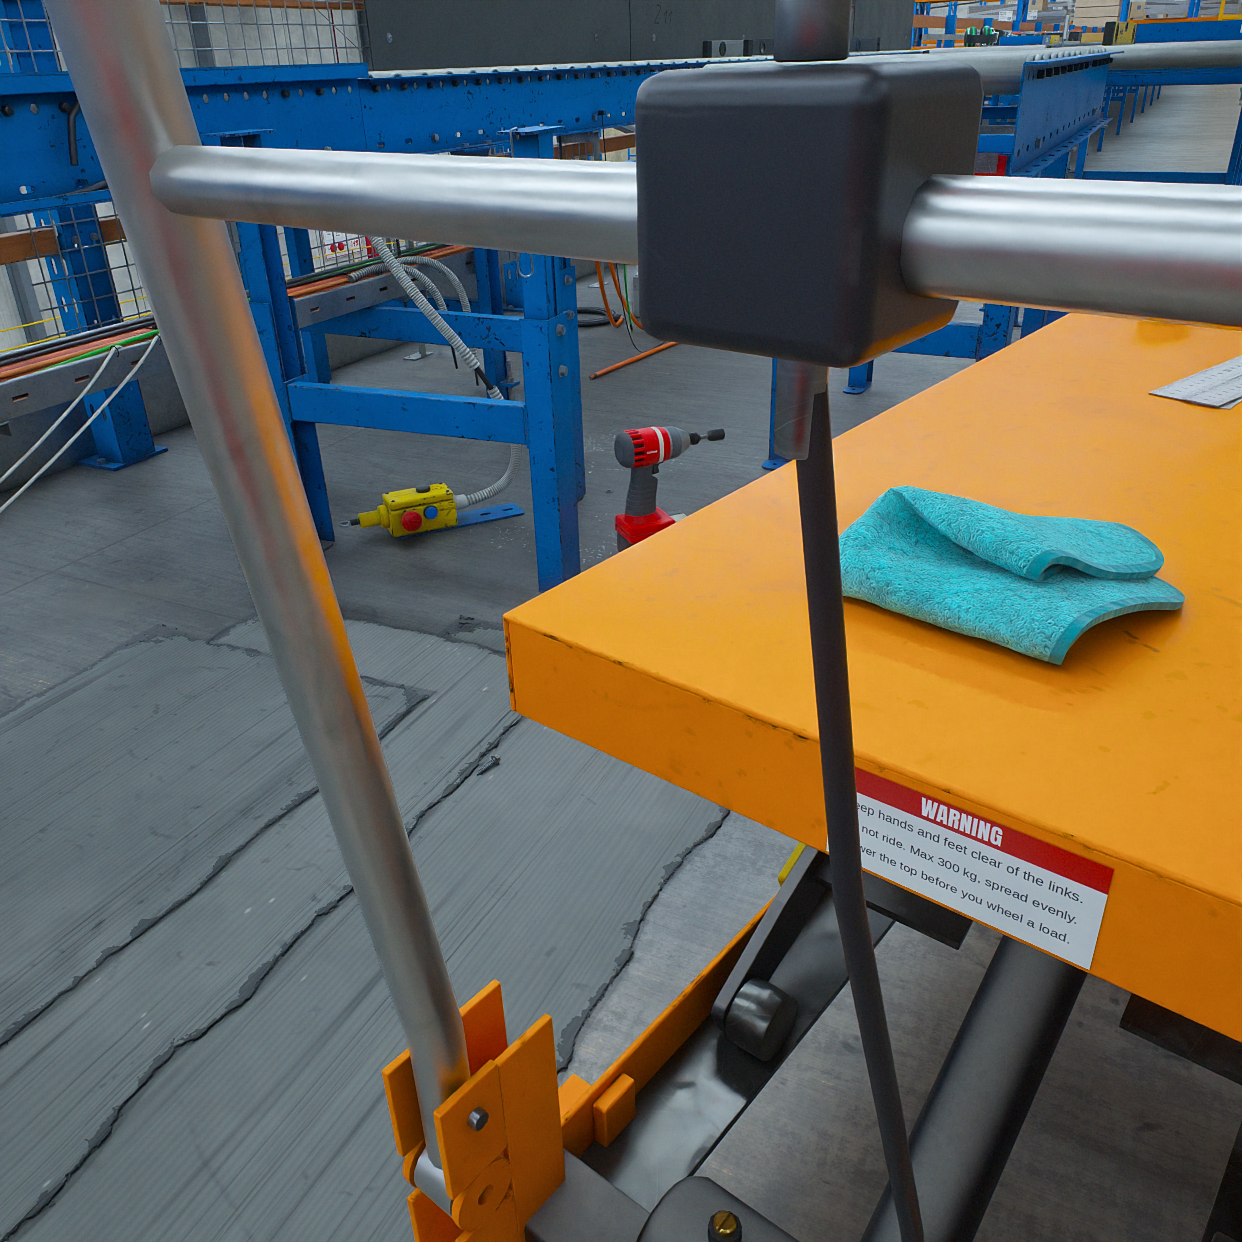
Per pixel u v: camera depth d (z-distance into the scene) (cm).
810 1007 74.0
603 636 49.0
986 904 39.2
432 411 164.5
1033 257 14.7
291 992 99.0
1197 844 35.2
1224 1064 60.1
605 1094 64.3
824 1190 80.6
